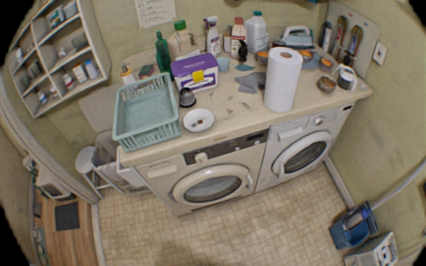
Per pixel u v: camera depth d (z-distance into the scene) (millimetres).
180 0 804
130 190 1412
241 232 1312
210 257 1203
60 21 496
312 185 1487
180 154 779
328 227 1244
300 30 1126
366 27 682
